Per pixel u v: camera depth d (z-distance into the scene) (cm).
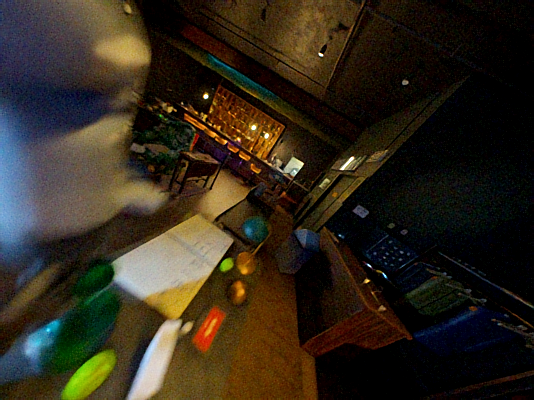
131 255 43.2
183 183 210.8
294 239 196.2
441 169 173.0
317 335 118.6
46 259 12.0
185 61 612.2
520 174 156.1
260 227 51.7
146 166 151.3
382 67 194.9
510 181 159.7
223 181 372.6
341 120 374.2
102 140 10.3
